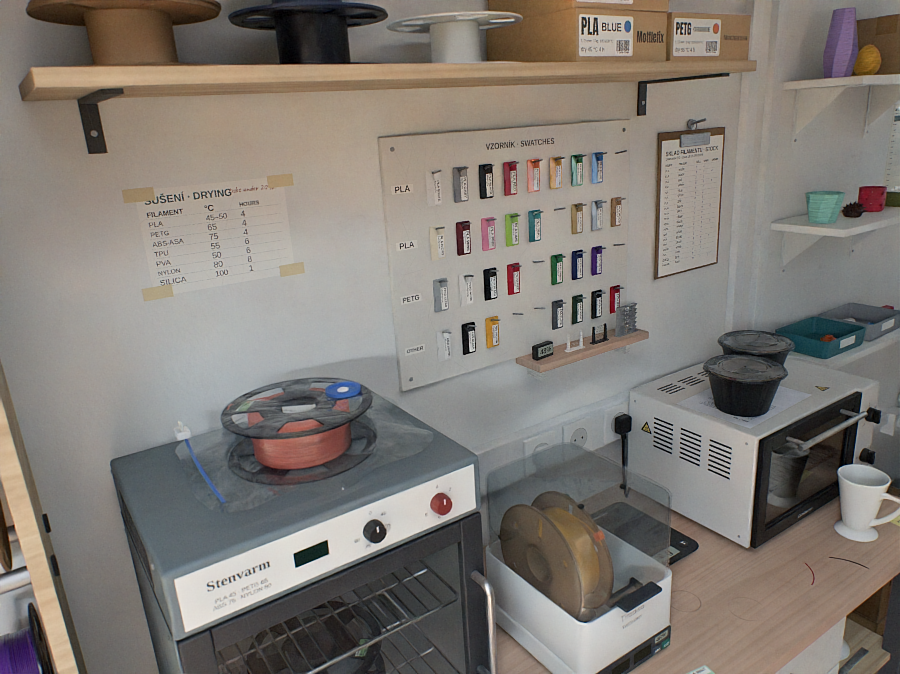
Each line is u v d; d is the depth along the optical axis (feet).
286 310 3.553
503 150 4.049
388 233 3.744
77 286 2.985
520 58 3.599
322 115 3.429
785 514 4.582
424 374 4.089
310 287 3.600
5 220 2.785
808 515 4.864
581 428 4.863
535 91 4.136
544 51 3.453
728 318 5.738
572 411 4.931
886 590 6.657
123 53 2.428
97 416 3.150
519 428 4.697
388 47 3.546
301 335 3.632
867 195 5.973
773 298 6.123
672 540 4.579
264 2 3.157
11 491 2.212
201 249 3.240
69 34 2.767
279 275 3.490
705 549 4.561
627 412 5.116
